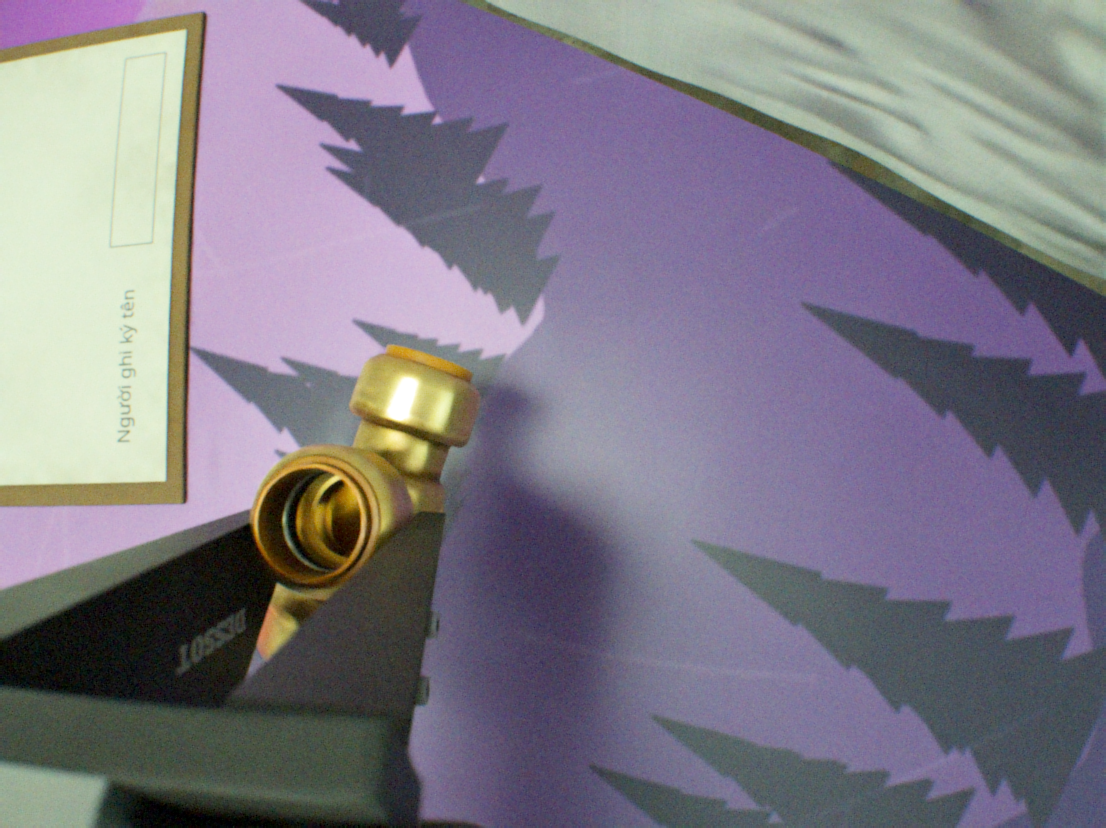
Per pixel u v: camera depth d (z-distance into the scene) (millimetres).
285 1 290
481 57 279
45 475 271
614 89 274
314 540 155
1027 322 252
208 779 54
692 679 248
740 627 249
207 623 121
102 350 275
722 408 258
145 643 101
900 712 241
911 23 189
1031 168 215
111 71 289
